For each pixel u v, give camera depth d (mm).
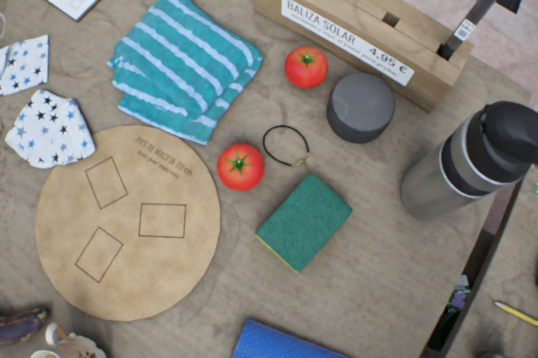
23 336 444
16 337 442
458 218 505
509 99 549
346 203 512
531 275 533
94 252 494
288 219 474
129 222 503
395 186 517
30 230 504
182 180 516
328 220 474
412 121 539
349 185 517
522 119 282
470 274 1021
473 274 1020
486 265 547
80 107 548
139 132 533
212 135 535
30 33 583
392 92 502
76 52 571
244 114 542
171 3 559
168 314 479
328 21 501
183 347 469
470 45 474
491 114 297
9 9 598
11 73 561
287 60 520
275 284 488
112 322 476
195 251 494
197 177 517
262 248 498
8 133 523
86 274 487
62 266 489
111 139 531
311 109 544
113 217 505
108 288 482
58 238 498
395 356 464
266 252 497
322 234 471
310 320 477
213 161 526
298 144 531
